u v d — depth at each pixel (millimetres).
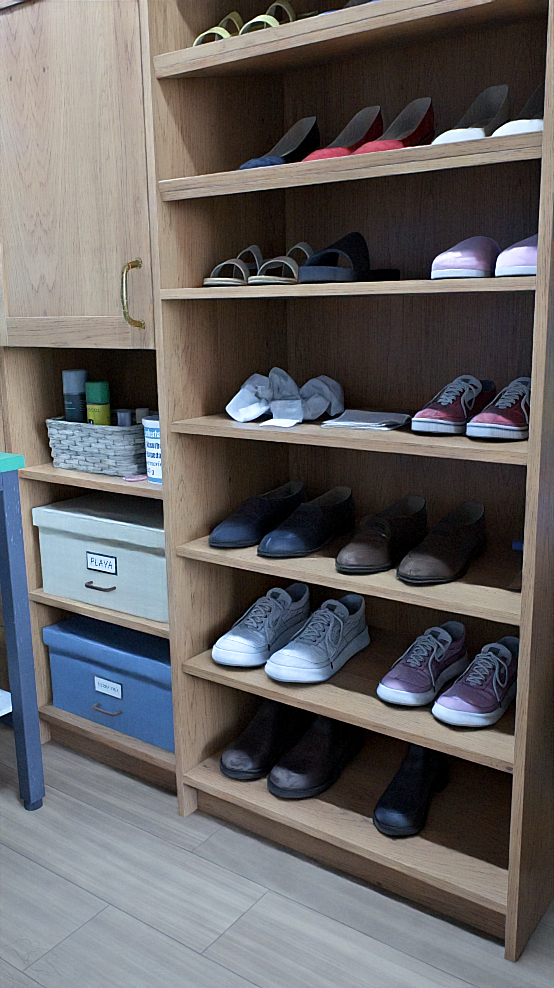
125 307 1521
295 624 1785
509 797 1630
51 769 1943
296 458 1898
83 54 1534
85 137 1569
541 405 1159
